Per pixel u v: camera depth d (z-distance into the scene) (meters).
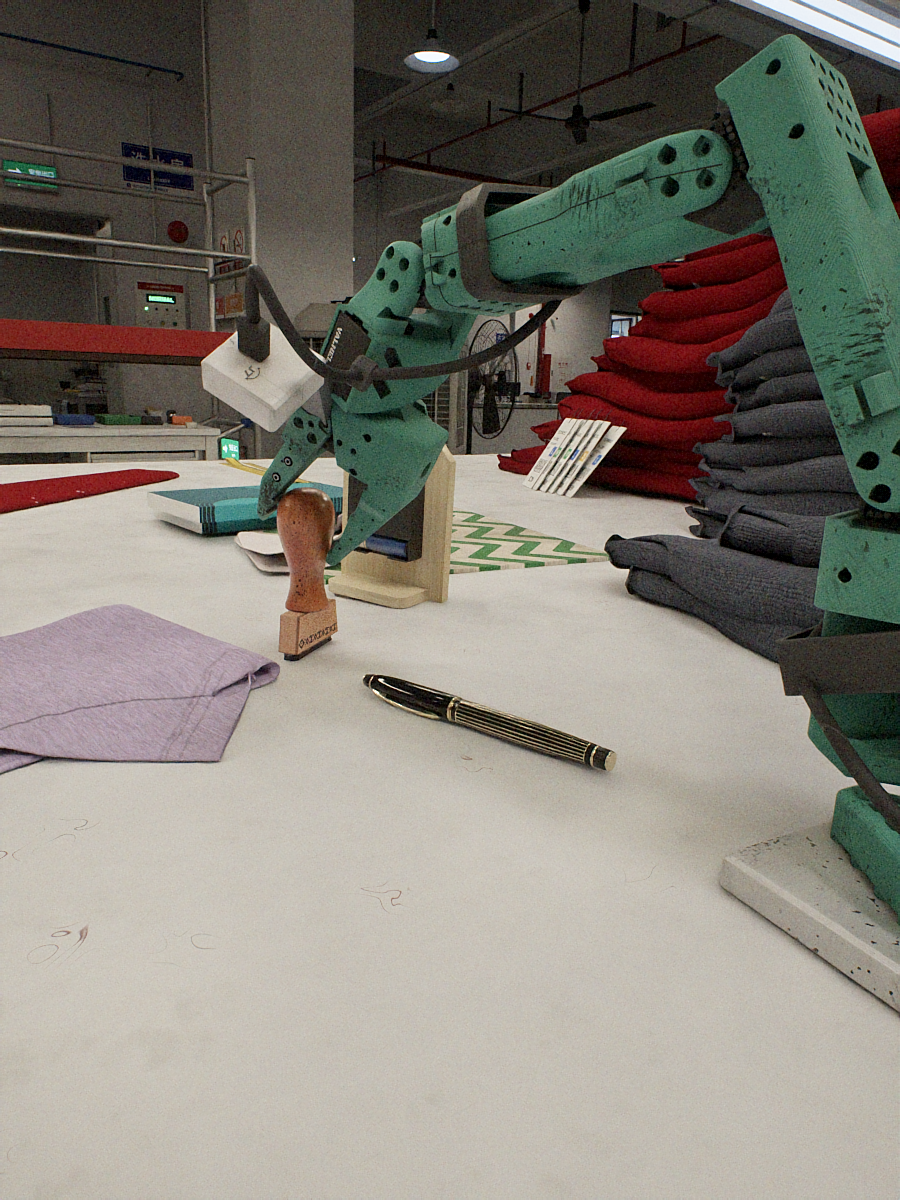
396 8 8.245
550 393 18.568
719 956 0.233
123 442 3.230
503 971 0.224
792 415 0.769
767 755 0.364
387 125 11.945
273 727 0.377
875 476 0.238
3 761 0.330
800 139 0.243
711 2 5.605
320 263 4.808
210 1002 0.210
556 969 0.226
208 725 0.371
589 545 0.840
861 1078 0.193
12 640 0.458
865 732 0.272
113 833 0.286
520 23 7.282
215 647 0.445
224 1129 0.174
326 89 4.610
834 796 0.328
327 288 4.863
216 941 0.233
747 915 0.252
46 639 0.462
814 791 0.332
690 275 1.108
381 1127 0.176
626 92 9.948
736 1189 0.165
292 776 0.331
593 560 0.758
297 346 0.313
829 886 0.245
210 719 0.378
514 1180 0.165
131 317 6.028
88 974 0.218
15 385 9.386
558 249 0.303
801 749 0.371
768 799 0.324
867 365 0.235
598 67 9.660
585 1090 0.187
